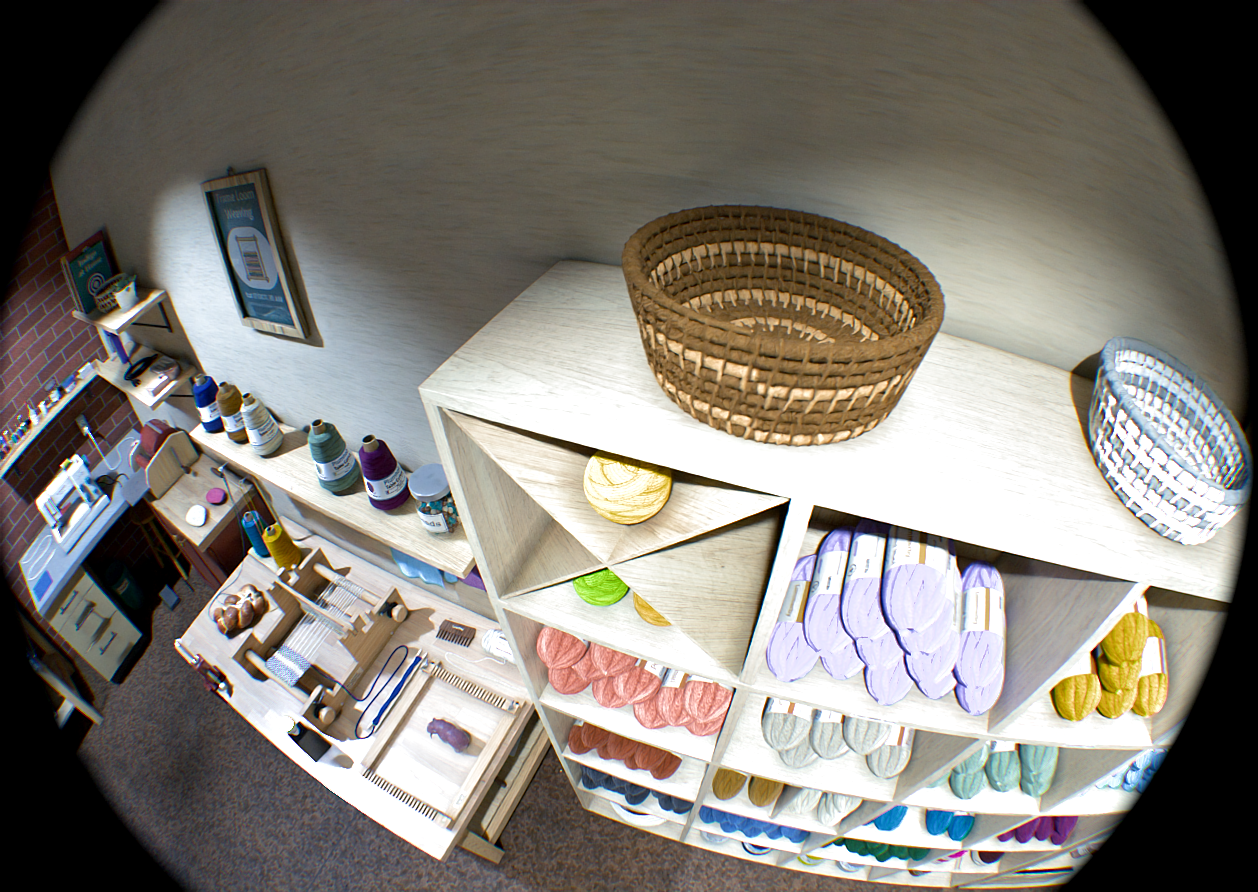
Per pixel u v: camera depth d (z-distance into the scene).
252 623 1.517
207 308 1.235
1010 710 0.499
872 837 0.967
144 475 1.777
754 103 0.519
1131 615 0.434
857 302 0.547
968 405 0.481
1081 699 0.483
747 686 0.646
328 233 0.880
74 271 1.199
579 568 0.634
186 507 1.742
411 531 1.105
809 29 0.440
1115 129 0.336
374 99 0.674
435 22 0.567
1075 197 0.412
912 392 0.498
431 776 1.201
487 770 1.224
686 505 0.559
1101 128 0.347
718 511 0.502
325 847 1.522
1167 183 0.329
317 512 1.682
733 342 0.379
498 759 1.249
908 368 0.396
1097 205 0.401
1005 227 0.477
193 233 1.061
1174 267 0.376
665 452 0.454
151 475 1.714
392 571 1.688
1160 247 0.376
